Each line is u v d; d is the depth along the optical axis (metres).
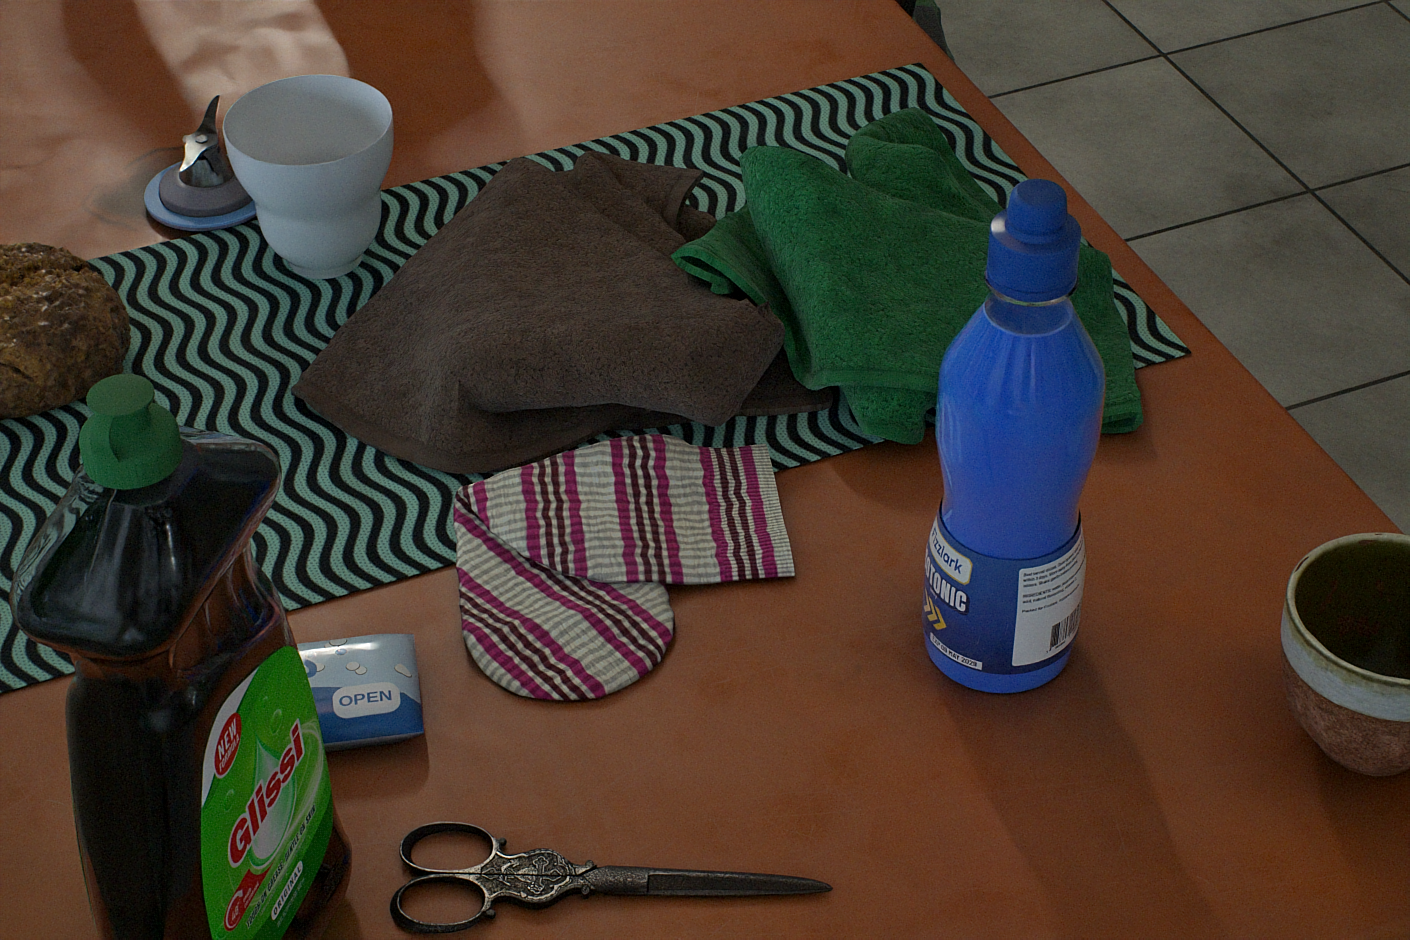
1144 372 1.236
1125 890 0.988
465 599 1.110
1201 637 1.095
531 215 1.271
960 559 1.032
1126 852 1.003
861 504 1.163
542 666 1.077
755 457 1.180
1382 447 2.354
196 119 1.417
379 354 1.229
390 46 1.475
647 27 1.489
